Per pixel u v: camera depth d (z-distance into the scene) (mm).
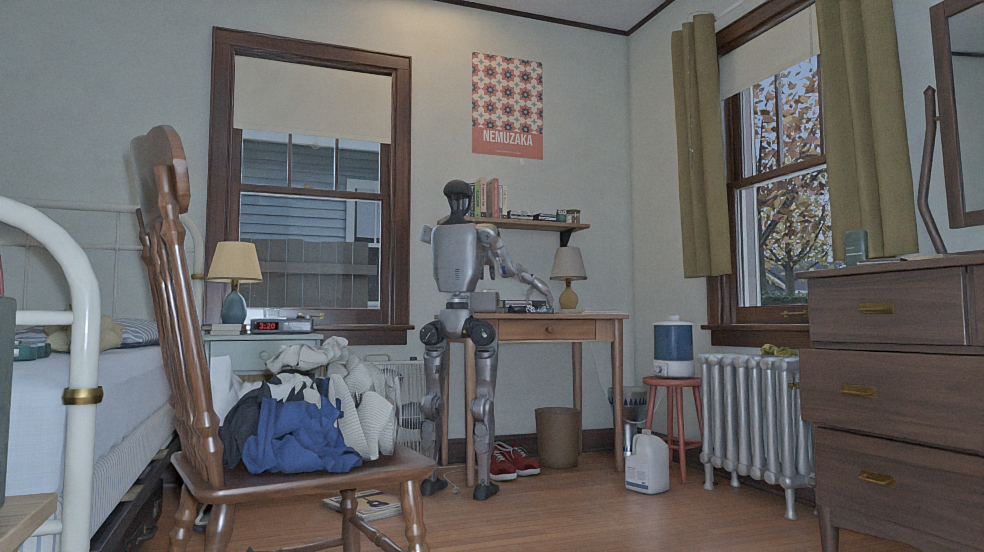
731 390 2596
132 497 1565
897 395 1585
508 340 2865
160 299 1136
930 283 1565
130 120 2835
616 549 1981
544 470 3055
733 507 2437
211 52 2976
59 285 2694
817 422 1806
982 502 1443
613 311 3038
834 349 1928
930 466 1554
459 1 3425
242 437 1053
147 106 2864
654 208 3511
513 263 2723
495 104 3469
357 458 1076
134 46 2863
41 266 2677
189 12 2955
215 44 2968
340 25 3201
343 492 1396
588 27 3708
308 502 2510
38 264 2674
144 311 2799
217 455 949
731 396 2594
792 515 2285
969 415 1426
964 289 1498
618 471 3014
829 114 2301
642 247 3610
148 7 2896
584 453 3459
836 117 2296
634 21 3672
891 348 1674
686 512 2372
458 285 2633
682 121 3101
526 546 2008
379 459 1162
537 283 2874
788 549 1983
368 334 3118
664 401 3378
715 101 2925
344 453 1087
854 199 2272
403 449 1248
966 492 1475
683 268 3258
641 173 3640
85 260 977
